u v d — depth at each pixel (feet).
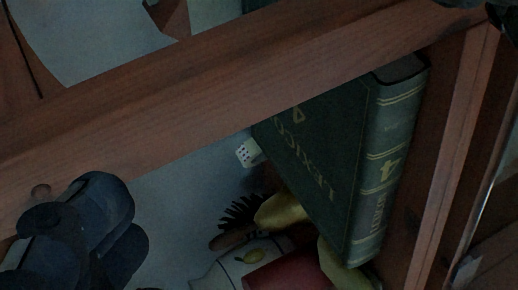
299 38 0.878
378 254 1.947
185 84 0.832
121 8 1.910
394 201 1.676
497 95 1.385
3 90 0.915
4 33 1.011
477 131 1.518
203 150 2.583
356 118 1.365
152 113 0.826
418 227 1.607
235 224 2.658
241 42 0.871
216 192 2.831
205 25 1.822
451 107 1.245
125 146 0.843
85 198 0.335
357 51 0.954
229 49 0.863
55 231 0.310
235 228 2.416
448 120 1.276
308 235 2.568
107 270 0.442
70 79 1.996
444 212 1.610
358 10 0.905
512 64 1.291
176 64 0.852
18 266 0.287
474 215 1.731
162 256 2.969
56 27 1.836
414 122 1.372
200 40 0.881
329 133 1.544
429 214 1.564
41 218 0.316
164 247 2.925
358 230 1.678
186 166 2.598
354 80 1.294
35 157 0.776
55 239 0.305
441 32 1.032
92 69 2.014
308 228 2.525
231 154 2.695
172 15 1.711
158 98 0.821
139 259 0.465
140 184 2.529
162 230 2.823
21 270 0.284
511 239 2.647
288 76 0.913
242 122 0.933
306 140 1.716
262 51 0.862
